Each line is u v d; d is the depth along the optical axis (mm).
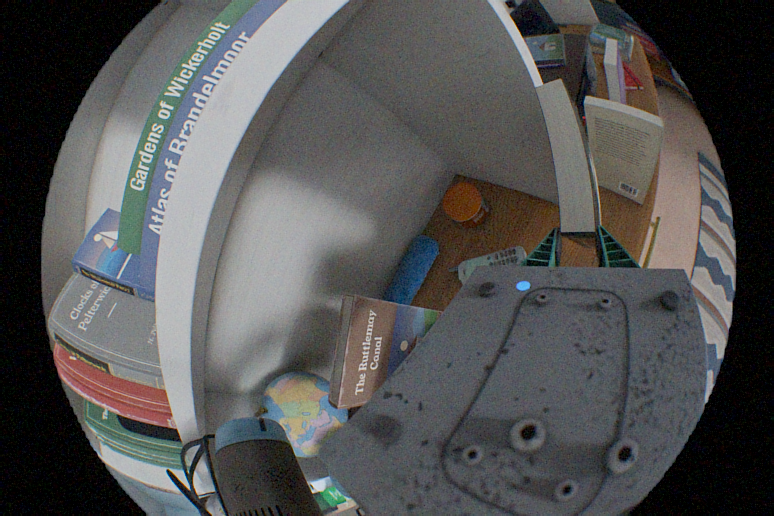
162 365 75
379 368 292
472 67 148
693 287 276
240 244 313
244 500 55
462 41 119
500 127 222
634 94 153
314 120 285
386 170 397
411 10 102
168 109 53
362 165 367
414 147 402
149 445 106
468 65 148
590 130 168
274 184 302
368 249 463
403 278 470
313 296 442
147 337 132
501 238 373
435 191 486
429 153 427
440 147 391
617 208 216
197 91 55
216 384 390
